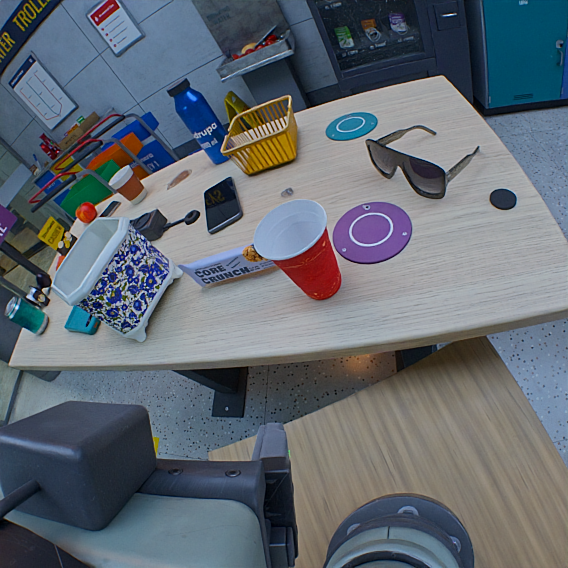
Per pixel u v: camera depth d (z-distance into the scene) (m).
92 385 1.881
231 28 1.789
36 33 1.579
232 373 1.411
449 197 0.383
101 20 1.619
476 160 0.398
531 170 1.408
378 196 0.434
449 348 0.417
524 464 0.289
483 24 1.214
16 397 2.293
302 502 0.377
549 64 1.283
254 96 2.130
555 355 0.939
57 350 0.577
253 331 0.393
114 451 0.058
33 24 1.483
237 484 0.072
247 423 1.324
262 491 0.077
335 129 0.573
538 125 1.554
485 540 0.259
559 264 0.272
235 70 1.810
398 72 1.506
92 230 0.480
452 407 0.371
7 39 1.515
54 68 1.893
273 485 0.088
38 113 2.230
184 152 2.839
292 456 0.421
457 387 0.383
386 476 0.357
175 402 1.535
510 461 0.300
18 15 1.377
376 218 0.407
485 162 0.389
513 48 1.273
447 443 0.349
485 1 1.085
